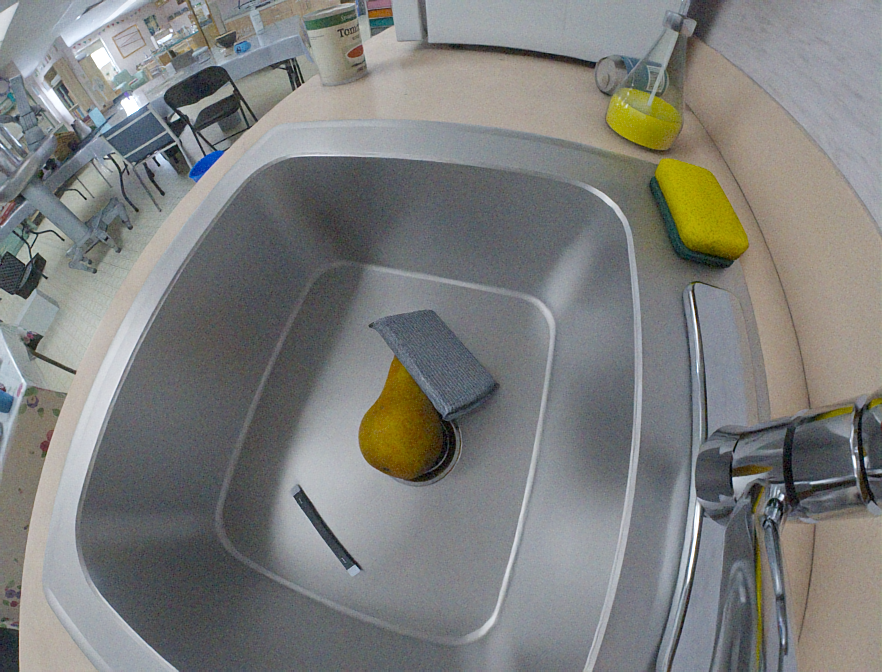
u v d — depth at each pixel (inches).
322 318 14.52
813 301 5.51
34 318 46.39
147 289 7.79
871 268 3.44
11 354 14.92
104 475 5.45
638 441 5.37
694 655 2.69
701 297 6.26
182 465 8.60
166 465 7.88
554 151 9.77
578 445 8.03
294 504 10.54
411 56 15.89
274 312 13.34
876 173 3.17
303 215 13.10
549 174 9.15
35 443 13.58
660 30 10.85
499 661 6.16
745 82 7.83
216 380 10.32
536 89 12.72
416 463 9.15
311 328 14.29
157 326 7.54
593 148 9.82
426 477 11.04
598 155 9.70
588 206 9.35
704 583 3.41
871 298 3.44
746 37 7.46
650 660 3.11
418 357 11.33
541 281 13.44
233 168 10.49
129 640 2.88
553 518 7.86
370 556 9.63
